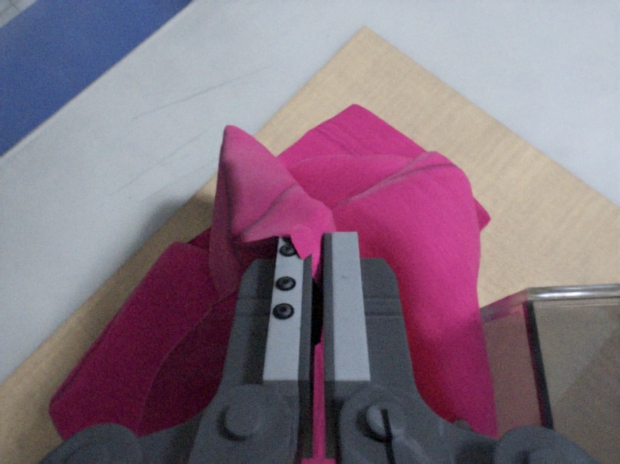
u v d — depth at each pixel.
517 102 0.227
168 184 0.229
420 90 0.228
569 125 0.223
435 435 0.061
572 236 0.205
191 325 0.188
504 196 0.211
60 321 0.215
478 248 0.180
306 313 0.080
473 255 0.172
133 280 0.213
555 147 0.220
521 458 0.059
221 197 0.138
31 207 0.231
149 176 0.231
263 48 0.245
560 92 0.227
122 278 0.213
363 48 0.236
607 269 0.200
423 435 0.061
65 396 0.190
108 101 0.243
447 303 0.154
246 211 0.113
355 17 0.246
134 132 0.237
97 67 0.585
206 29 0.250
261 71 0.241
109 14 0.602
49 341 0.208
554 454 0.058
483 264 0.204
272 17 0.249
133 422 0.188
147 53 0.249
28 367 0.206
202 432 0.063
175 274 0.194
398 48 0.240
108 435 0.063
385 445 0.061
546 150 0.220
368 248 0.174
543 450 0.058
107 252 0.222
